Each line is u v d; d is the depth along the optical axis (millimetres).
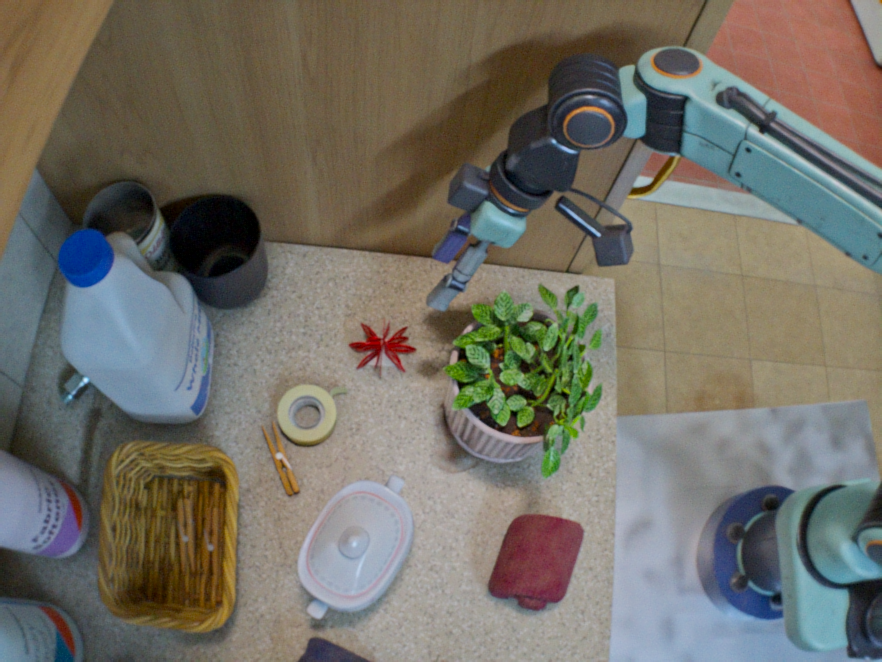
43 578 565
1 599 454
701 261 1852
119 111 539
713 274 1840
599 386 541
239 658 563
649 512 791
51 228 678
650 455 820
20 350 632
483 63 476
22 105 109
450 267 742
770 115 353
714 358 1738
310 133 563
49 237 676
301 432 637
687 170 1975
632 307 1774
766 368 1742
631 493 799
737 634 736
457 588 611
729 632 736
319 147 580
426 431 669
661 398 1681
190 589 577
